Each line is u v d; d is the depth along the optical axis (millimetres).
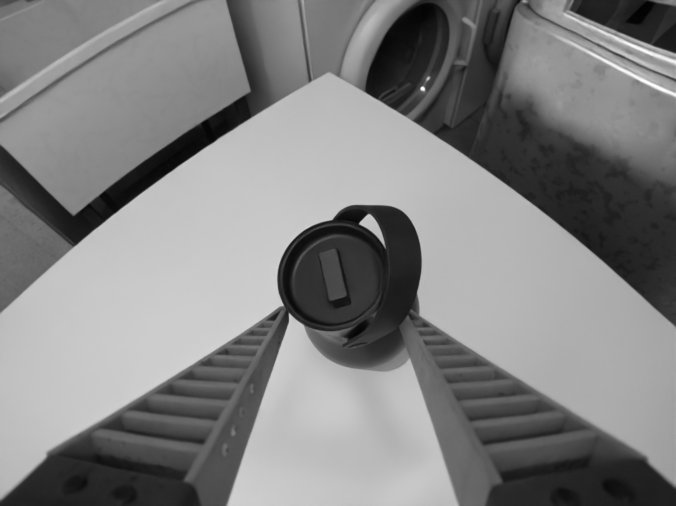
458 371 95
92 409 389
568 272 433
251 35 876
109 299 461
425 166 531
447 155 539
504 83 554
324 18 701
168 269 477
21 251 761
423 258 459
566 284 425
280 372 403
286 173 542
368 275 154
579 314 405
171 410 81
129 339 432
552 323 403
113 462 64
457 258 455
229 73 847
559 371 375
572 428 66
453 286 437
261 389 106
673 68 354
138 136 784
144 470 64
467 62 1078
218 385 89
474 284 436
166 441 64
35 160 622
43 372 413
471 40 1003
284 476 348
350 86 634
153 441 63
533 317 409
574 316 404
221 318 439
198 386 89
